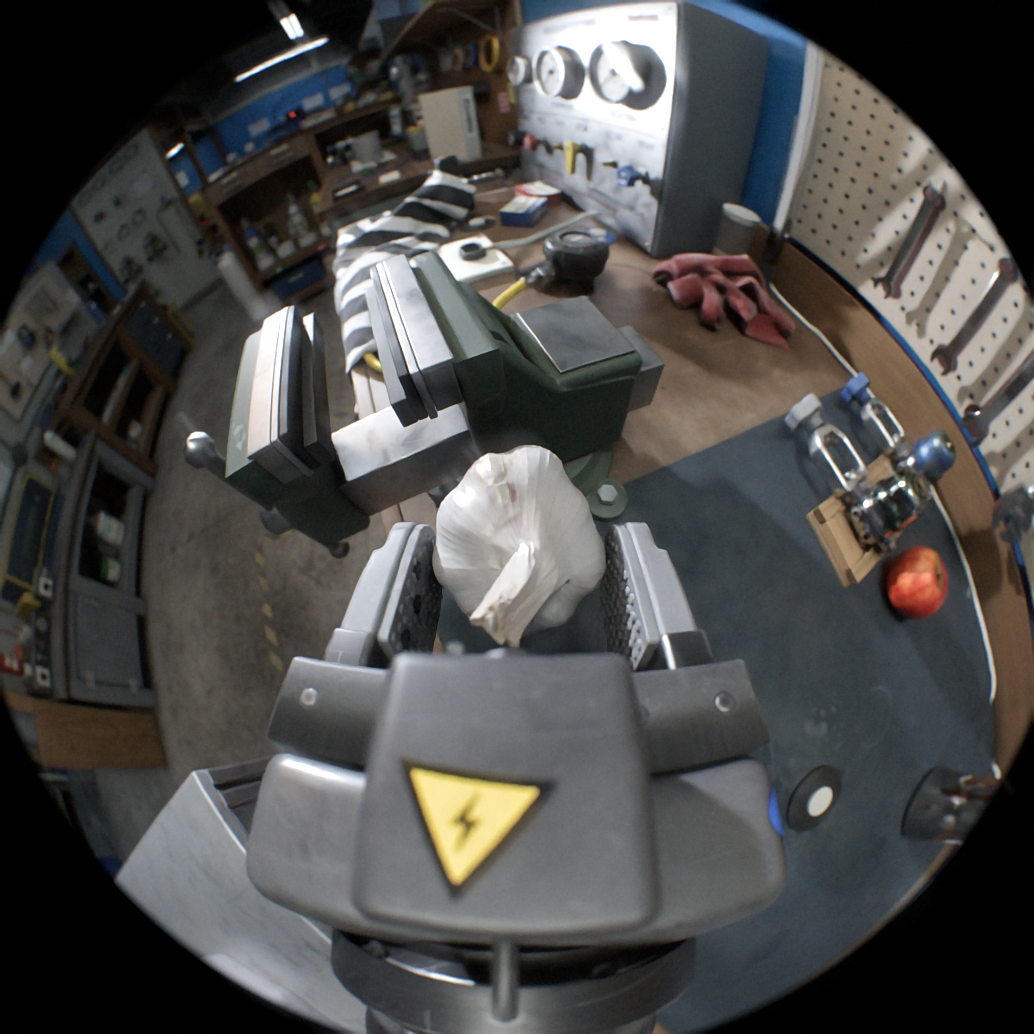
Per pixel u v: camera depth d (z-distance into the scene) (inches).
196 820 5.43
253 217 51.16
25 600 15.92
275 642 43.66
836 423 11.24
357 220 30.01
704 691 2.24
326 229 63.77
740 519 10.03
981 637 6.29
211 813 5.68
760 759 7.15
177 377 75.75
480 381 5.35
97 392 50.59
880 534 7.56
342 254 18.30
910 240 5.06
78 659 23.17
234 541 50.72
